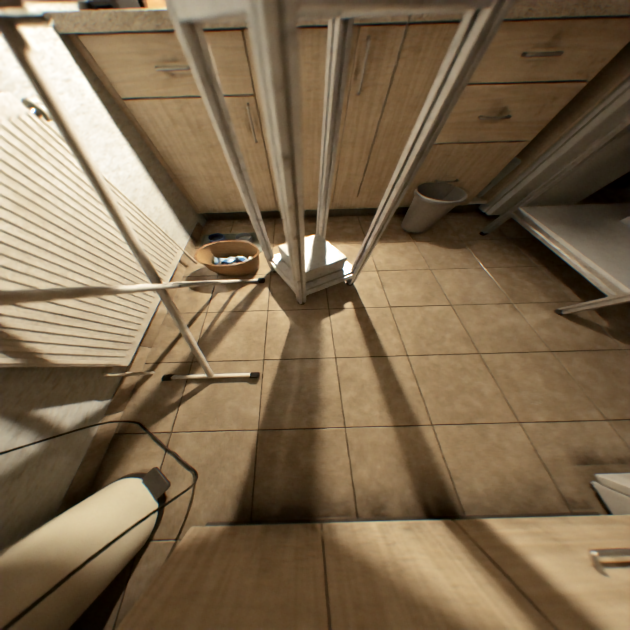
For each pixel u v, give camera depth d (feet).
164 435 2.060
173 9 0.879
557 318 2.780
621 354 2.465
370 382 2.328
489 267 3.389
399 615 0.913
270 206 3.869
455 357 2.483
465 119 2.566
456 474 1.839
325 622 0.896
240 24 1.755
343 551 1.234
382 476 1.840
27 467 1.442
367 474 1.851
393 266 3.441
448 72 0.898
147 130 2.586
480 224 4.108
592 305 2.461
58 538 1.187
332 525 1.436
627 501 1.527
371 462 1.901
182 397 2.271
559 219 2.965
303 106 2.392
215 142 2.746
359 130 2.654
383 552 1.220
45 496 1.530
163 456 1.959
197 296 3.133
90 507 1.430
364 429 2.058
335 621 0.898
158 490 1.716
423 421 2.089
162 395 2.288
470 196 3.769
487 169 3.246
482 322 2.765
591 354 2.473
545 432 2.013
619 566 1.099
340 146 2.841
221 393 2.288
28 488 1.442
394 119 2.545
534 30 1.887
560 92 2.332
